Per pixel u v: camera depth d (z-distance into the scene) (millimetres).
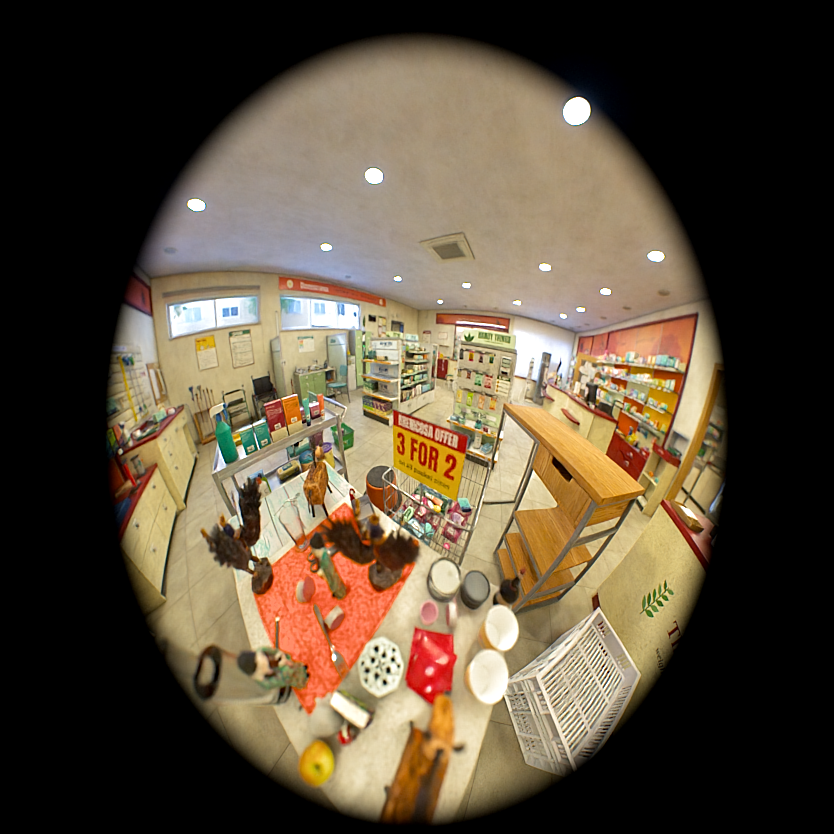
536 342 5704
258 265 2018
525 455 2588
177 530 622
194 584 452
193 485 1115
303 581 336
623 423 2144
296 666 173
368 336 5338
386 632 310
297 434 783
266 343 2918
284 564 386
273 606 278
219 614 442
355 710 138
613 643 266
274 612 267
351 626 305
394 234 2138
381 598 378
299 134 420
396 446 657
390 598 381
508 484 1971
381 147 732
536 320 5396
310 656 221
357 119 461
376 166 923
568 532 803
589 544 1086
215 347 1889
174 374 1212
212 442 1987
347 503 660
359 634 293
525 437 3205
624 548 891
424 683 211
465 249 2340
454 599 388
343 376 4314
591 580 806
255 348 2710
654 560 294
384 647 254
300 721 108
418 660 250
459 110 409
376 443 2647
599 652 293
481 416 2388
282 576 354
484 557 1194
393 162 896
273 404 676
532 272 2437
